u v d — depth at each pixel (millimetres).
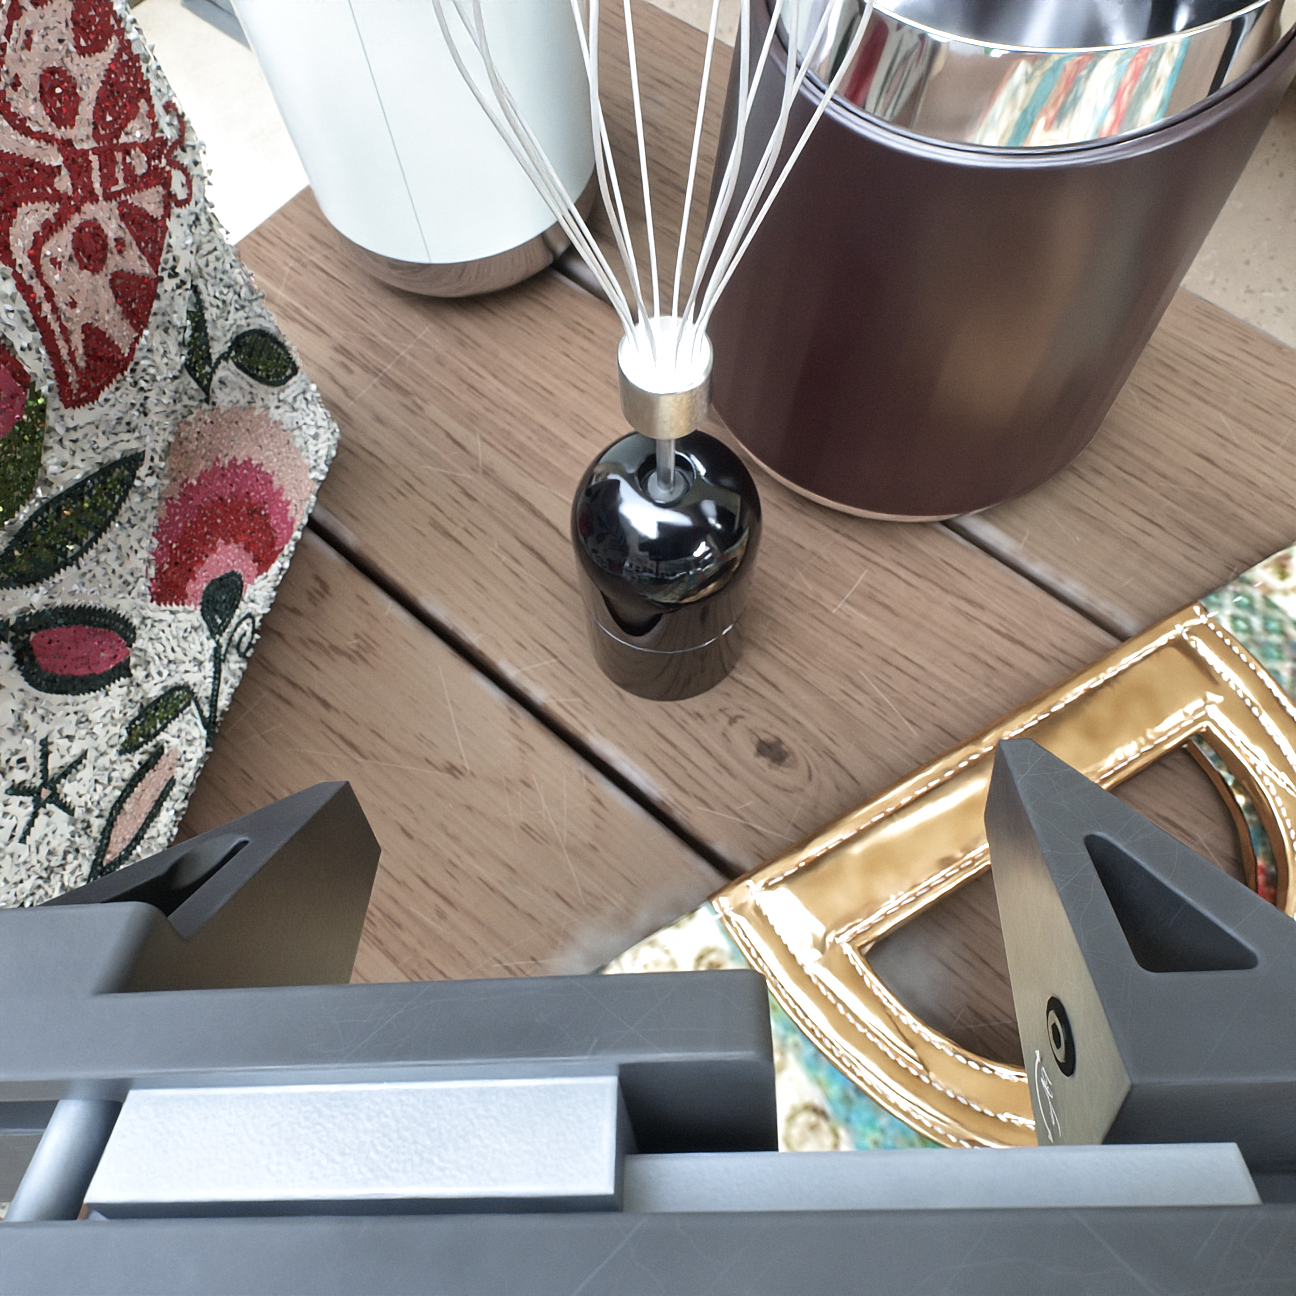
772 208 214
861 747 268
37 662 190
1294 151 334
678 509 204
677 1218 61
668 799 266
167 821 260
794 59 93
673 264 337
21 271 168
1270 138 336
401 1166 68
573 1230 62
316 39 235
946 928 249
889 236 195
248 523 269
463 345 327
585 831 263
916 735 269
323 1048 73
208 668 265
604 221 346
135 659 221
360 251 310
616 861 259
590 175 314
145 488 212
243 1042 74
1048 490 297
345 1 224
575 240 138
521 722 275
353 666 284
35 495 180
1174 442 302
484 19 236
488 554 296
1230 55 163
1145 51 157
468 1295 60
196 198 210
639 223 345
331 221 309
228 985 97
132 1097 75
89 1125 76
